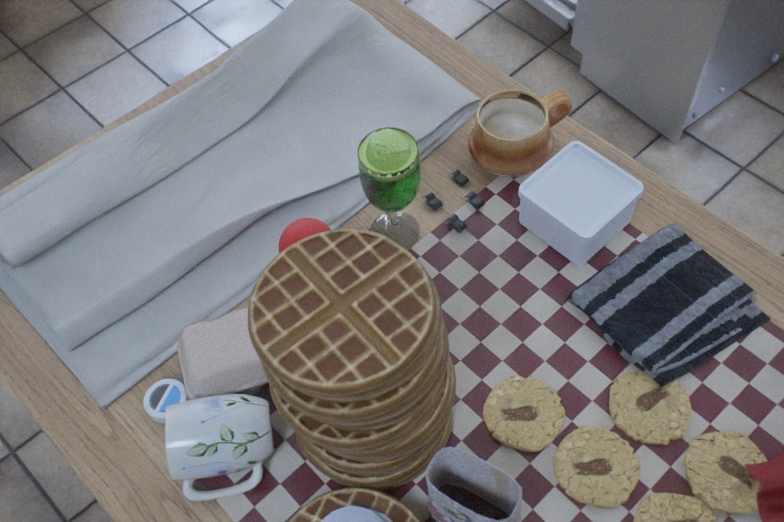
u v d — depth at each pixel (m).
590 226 1.105
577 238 1.095
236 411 0.968
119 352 1.104
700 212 1.192
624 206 1.110
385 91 1.327
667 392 1.037
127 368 1.091
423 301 0.828
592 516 0.973
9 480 1.815
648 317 1.089
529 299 1.127
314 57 1.345
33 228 1.151
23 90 2.415
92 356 1.102
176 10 2.571
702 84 2.048
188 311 1.133
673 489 0.987
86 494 1.790
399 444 0.908
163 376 1.091
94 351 1.105
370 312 0.826
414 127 1.285
